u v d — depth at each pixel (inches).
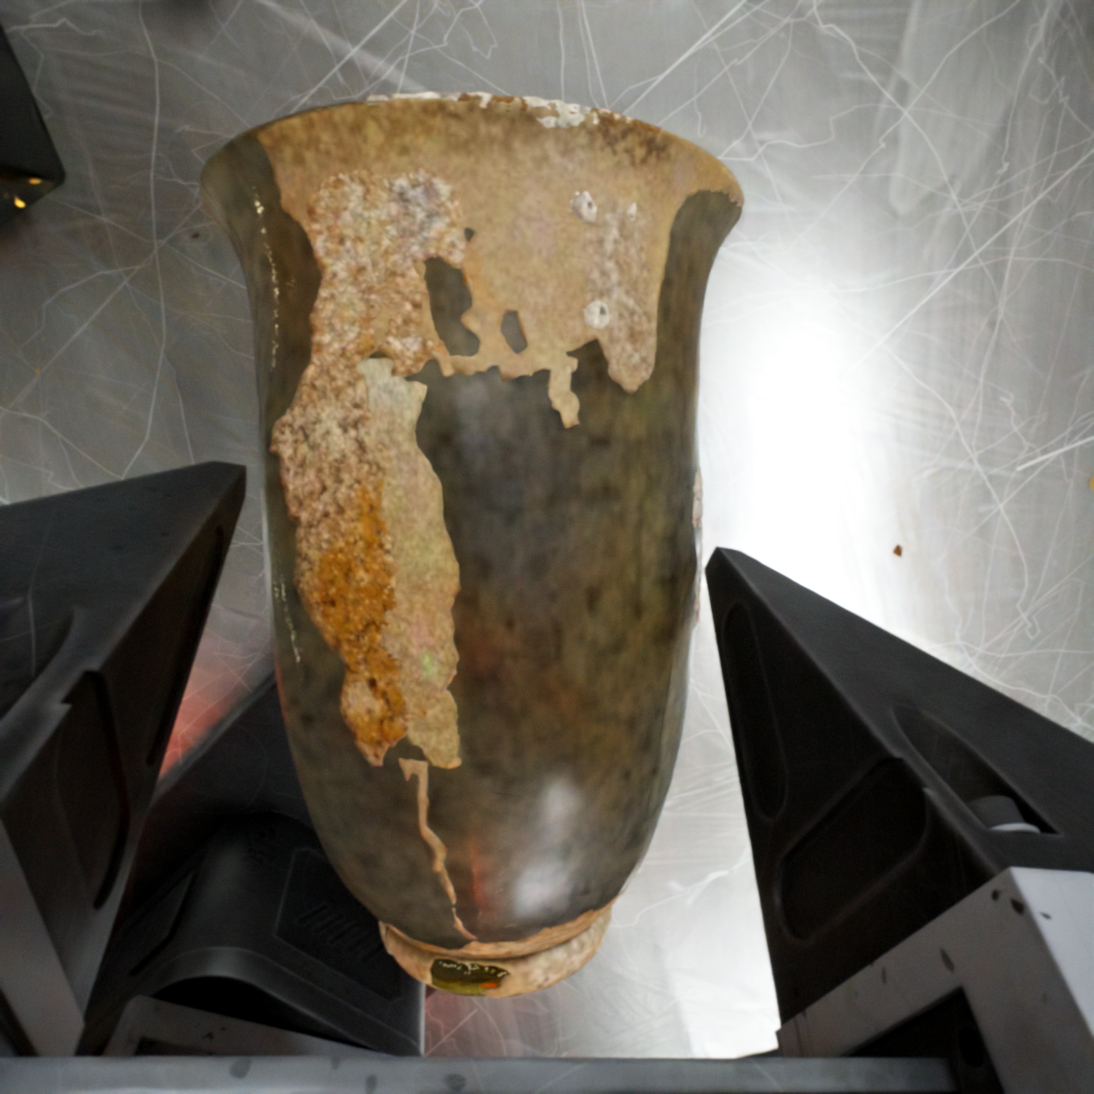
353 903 9.87
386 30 7.76
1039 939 2.16
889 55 8.52
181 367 8.54
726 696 4.22
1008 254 9.48
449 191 3.37
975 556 10.87
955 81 8.71
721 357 9.39
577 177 3.46
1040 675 11.76
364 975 9.11
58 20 7.35
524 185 3.40
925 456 10.24
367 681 3.75
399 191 3.38
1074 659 11.76
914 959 2.60
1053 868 2.43
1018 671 11.68
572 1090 2.10
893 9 8.37
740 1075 2.25
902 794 2.82
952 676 3.66
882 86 8.62
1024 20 8.61
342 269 3.55
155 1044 7.32
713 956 12.74
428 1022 12.32
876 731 2.99
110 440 8.68
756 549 10.33
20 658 2.34
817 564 10.54
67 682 2.14
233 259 8.25
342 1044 8.18
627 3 7.99
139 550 2.93
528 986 4.44
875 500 10.35
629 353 3.79
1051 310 9.81
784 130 8.63
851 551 10.55
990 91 8.81
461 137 3.28
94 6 7.36
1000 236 9.39
